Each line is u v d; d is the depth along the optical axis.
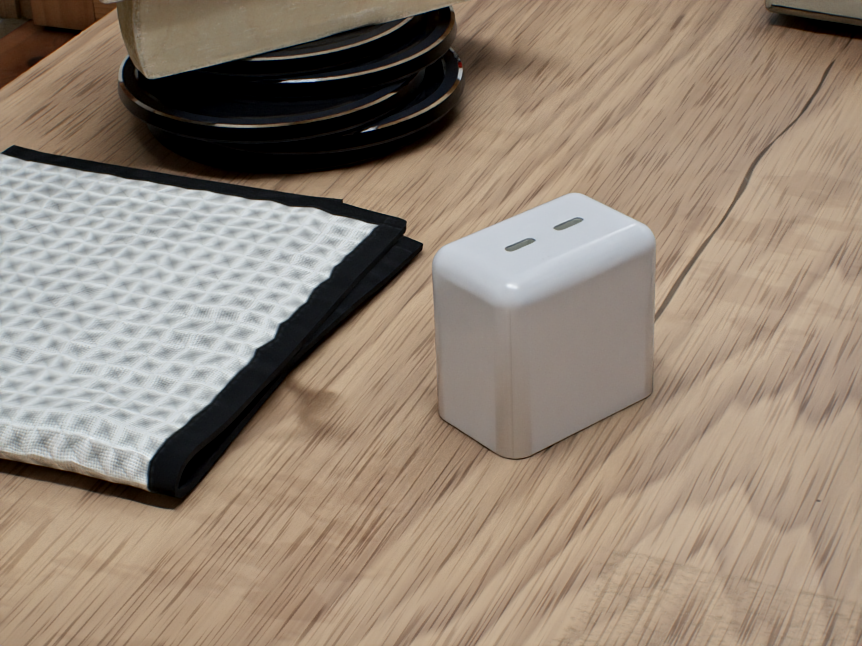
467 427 0.508
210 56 0.628
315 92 0.637
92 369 0.523
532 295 0.479
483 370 0.493
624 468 0.495
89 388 0.514
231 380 0.517
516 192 0.623
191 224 0.591
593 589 0.455
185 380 0.517
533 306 0.480
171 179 0.618
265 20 0.632
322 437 0.511
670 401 0.520
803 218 0.602
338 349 0.547
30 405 0.504
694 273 0.576
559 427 0.503
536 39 0.724
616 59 0.706
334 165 0.638
